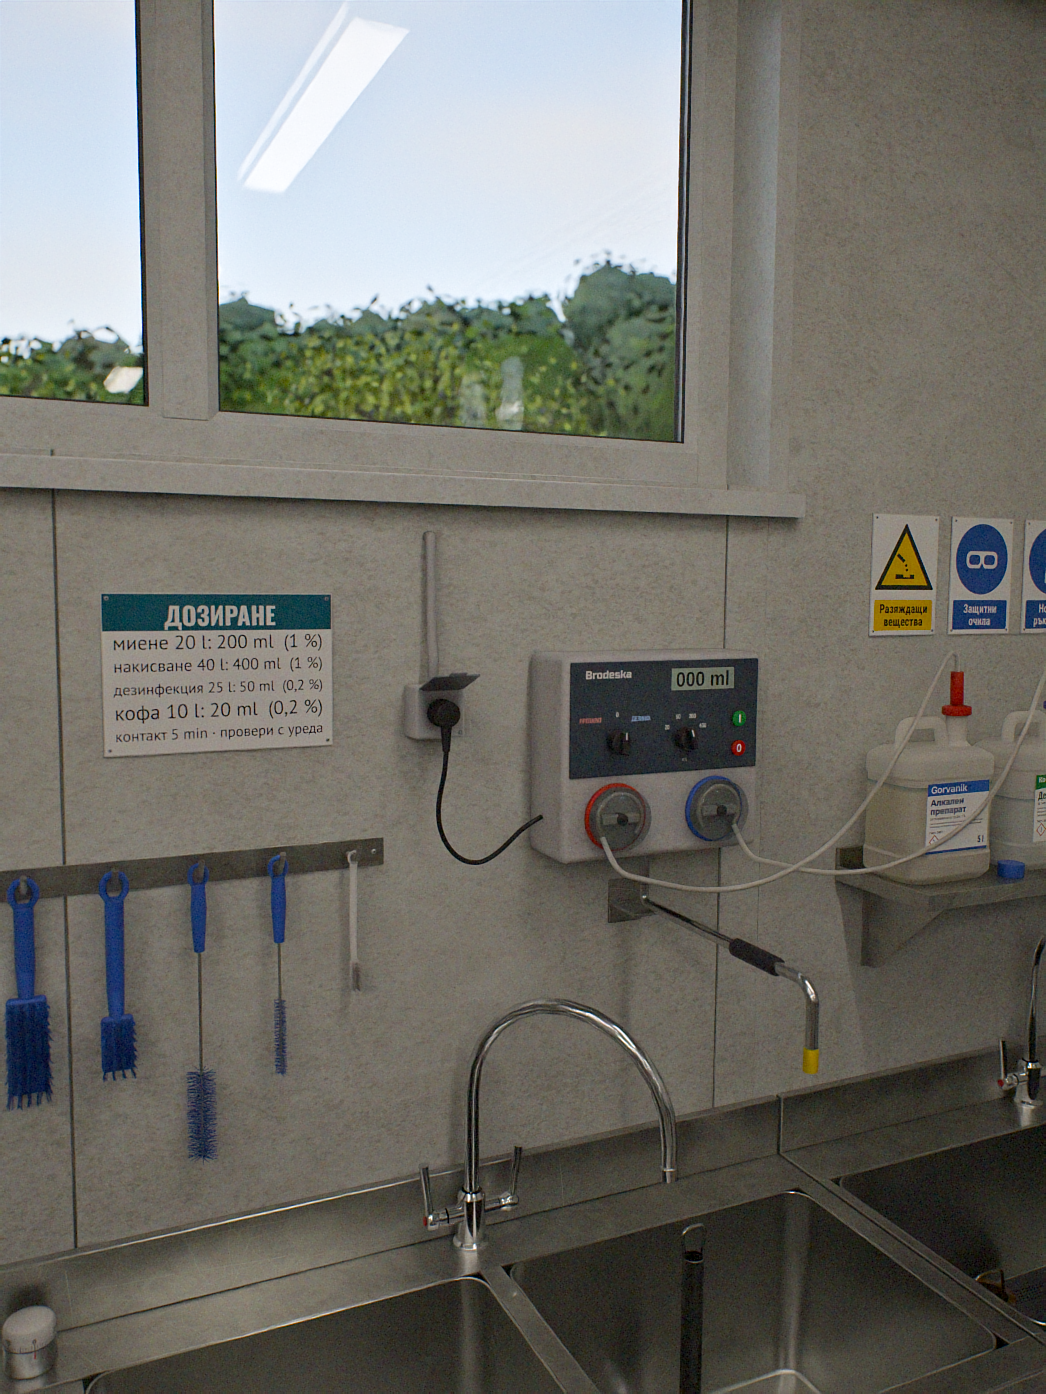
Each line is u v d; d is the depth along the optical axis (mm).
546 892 1765
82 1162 1507
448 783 1680
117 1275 1520
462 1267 1643
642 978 1853
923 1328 1619
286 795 1580
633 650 1755
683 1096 1908
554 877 1768
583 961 1803
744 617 1875
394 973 1670
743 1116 1940
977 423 2051
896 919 1979
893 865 1824
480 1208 1685
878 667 2004
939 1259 1672
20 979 1435
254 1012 1587
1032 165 2053
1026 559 2126
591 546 1745
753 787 1771
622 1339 1742
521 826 1737
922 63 1929
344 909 1629
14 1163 1472
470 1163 1683
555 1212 1789
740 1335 1837
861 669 1988
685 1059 1903
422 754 1659
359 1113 1666
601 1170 1828
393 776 1643
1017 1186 2084
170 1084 1547
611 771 1658
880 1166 1941
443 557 1646
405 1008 1682
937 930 2118
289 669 1562
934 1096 2125
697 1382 1680
